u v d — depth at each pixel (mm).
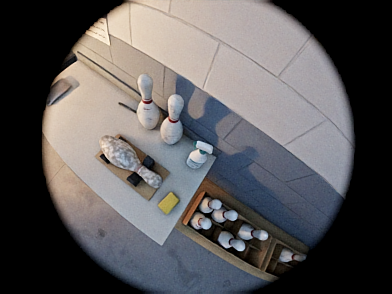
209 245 1046
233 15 320
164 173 746
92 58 861
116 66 778
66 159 651
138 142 795
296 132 468
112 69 827
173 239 1315
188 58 494
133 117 855
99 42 689
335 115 348
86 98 827
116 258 1112
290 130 477
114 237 1190
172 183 746
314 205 698
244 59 394
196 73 525
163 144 828
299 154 527
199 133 819
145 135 824
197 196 1191
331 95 321
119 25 530
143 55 599
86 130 744
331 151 431
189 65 515
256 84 430
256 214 1246
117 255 1127
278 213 1024
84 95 832
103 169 686
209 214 1045
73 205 1196
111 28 564
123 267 1092
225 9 318
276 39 310
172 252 1261
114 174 690
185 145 861
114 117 823
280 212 993
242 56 390
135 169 632
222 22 348
